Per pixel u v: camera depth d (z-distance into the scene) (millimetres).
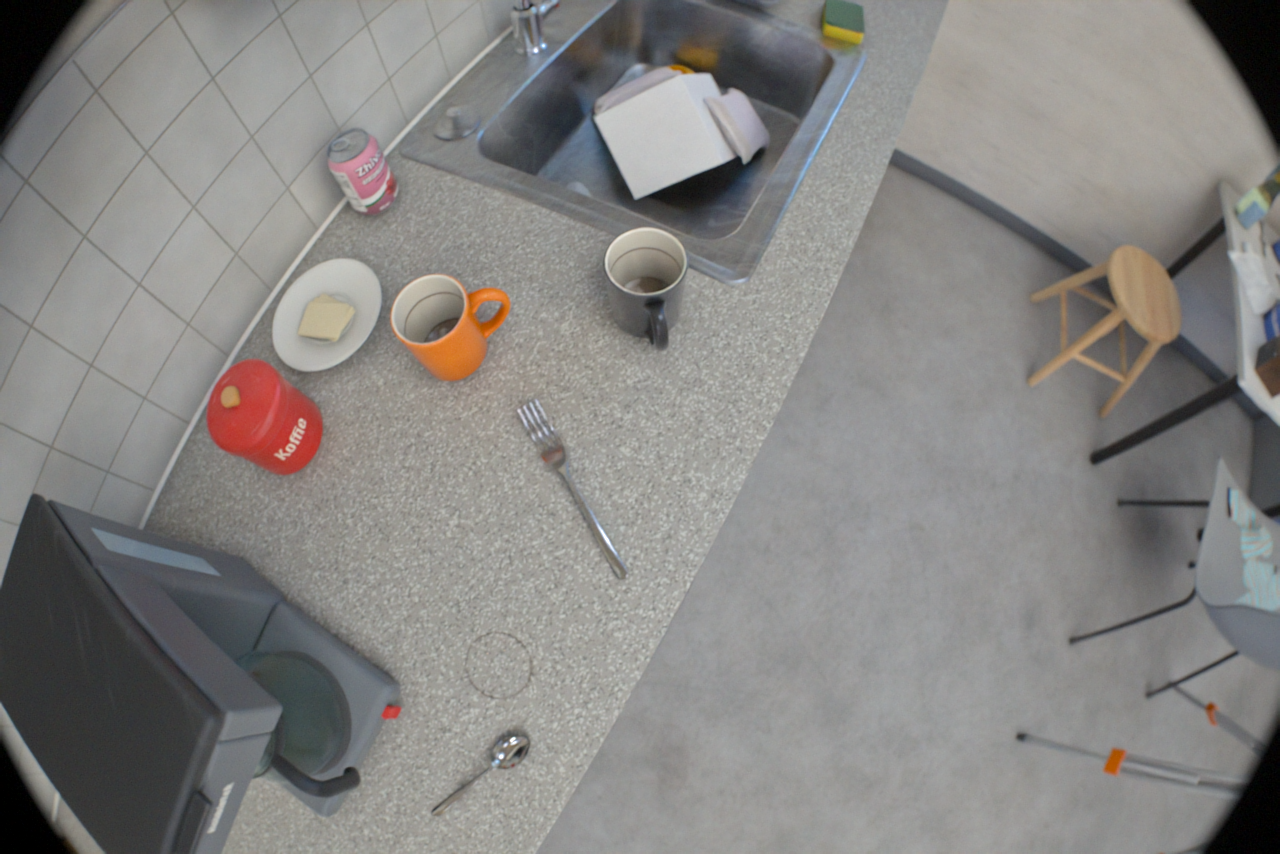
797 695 1388
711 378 649
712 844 1279
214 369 649
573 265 692
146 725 251
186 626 337
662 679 1409
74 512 334
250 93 492
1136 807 1197
